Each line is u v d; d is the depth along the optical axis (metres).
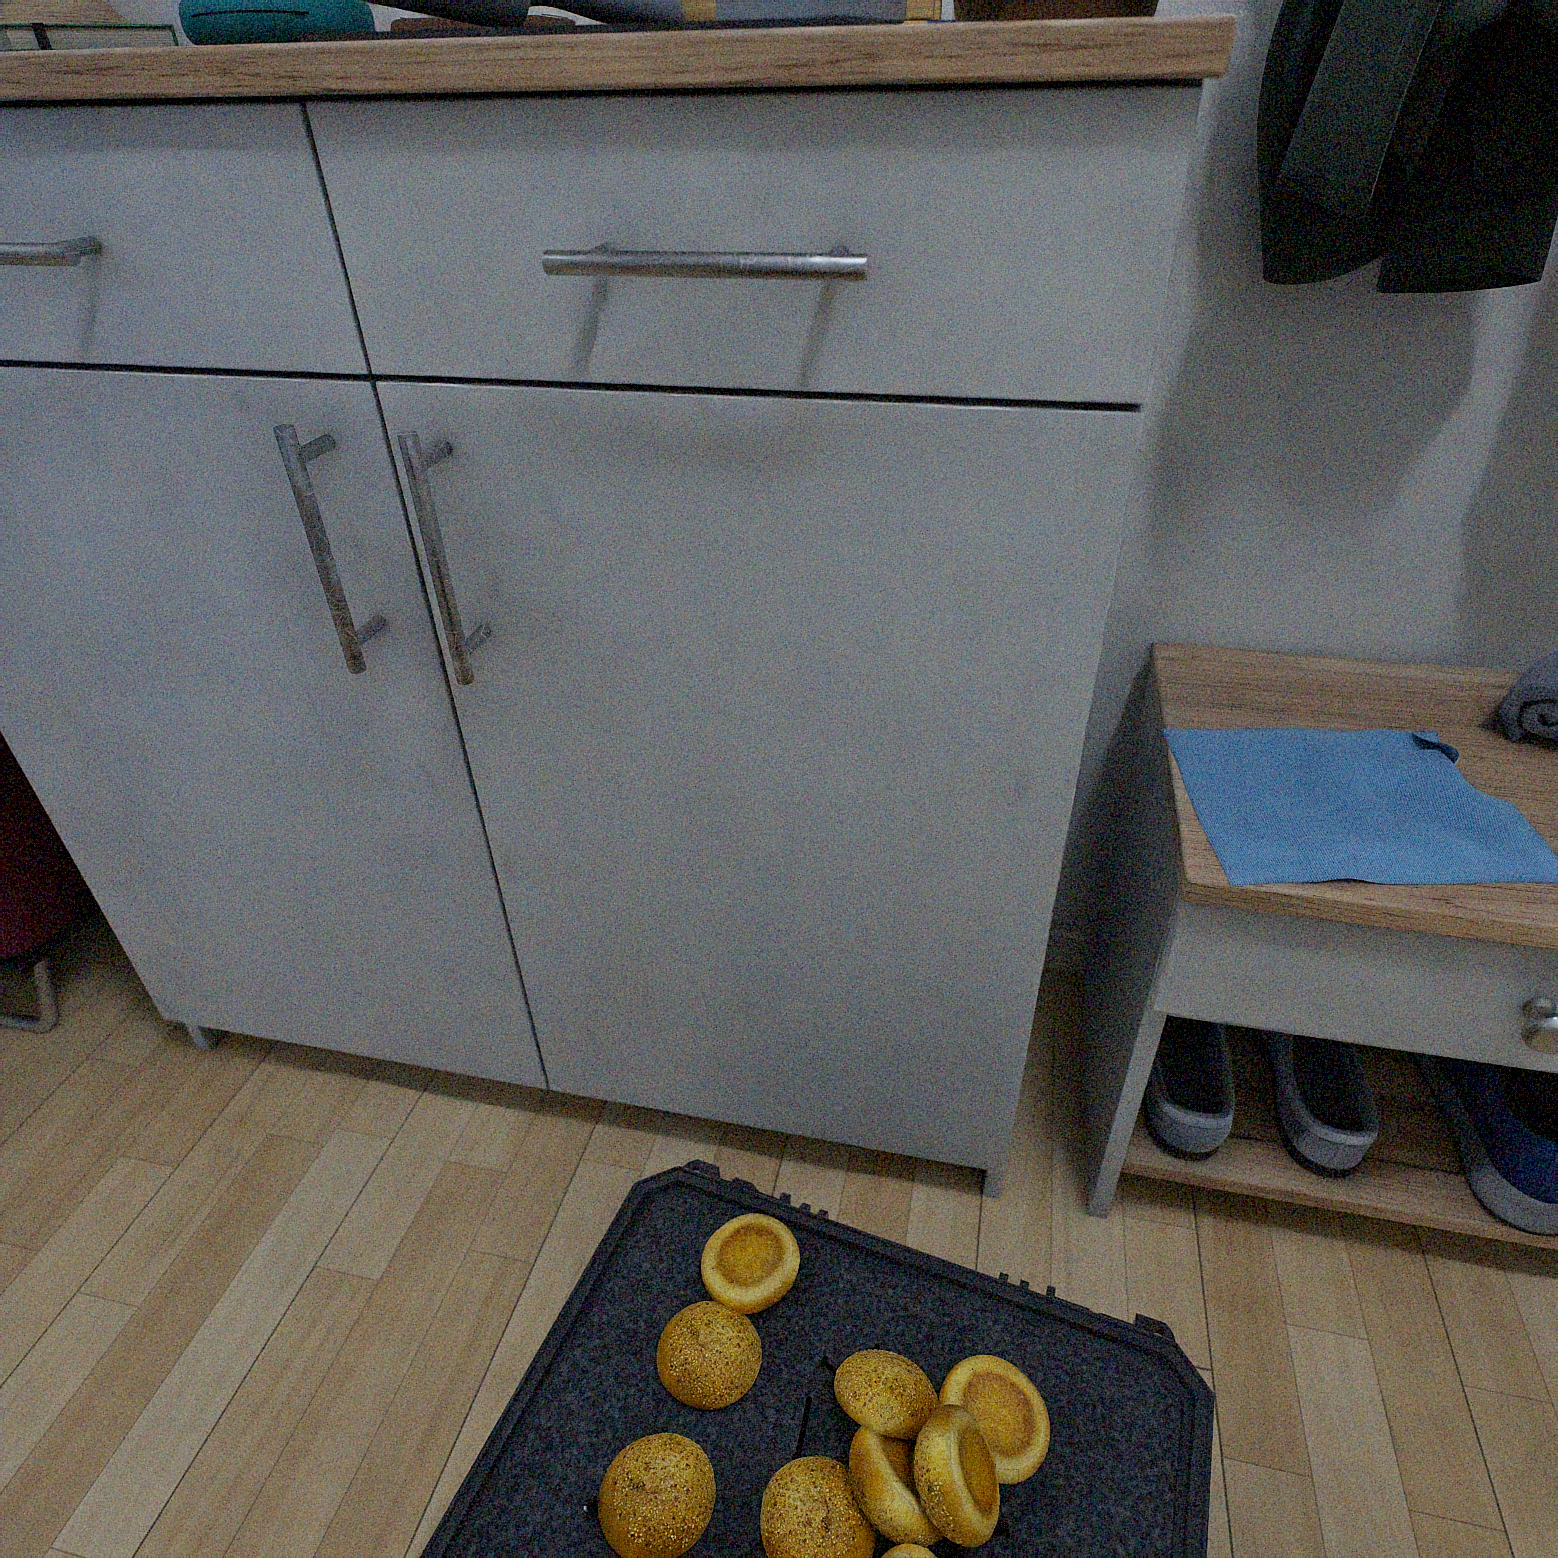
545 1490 0.674
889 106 0.480
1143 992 0.819
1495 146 0.629
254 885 0.935
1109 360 0.522
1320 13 0.652
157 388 0.655
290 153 0.553
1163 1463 0.680
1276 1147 0.934
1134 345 0.516
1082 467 0.556
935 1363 0.735
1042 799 0.688
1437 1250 0.944
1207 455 0.875
